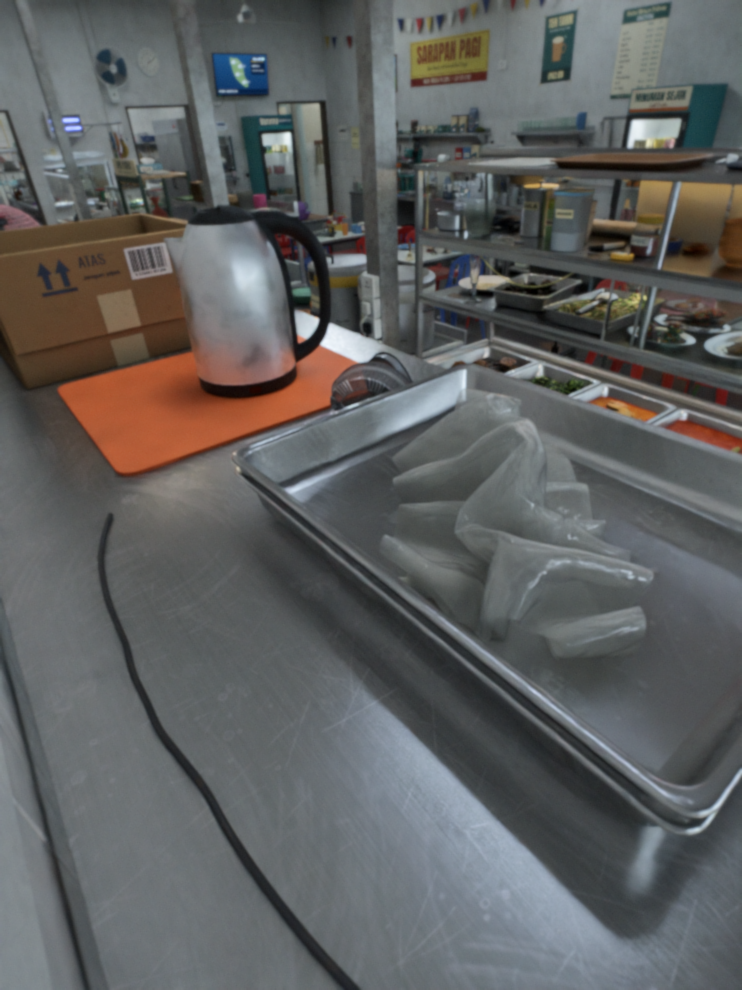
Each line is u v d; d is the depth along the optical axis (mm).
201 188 4455
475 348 2772
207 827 278
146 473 568
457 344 2951
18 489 553
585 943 233
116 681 354
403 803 283
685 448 454
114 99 7723
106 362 819
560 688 318
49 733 326
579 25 5897
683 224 1868
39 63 5294
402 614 331
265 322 666
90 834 278
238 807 285
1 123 14565
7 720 331
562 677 324
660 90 4991
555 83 6323
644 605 368
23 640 387
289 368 725
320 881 256
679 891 247
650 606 367
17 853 239
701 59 5172
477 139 7418
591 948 231
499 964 228
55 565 453
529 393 558
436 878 255
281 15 8563
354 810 282
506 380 576
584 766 268
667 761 280
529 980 224
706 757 271
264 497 437
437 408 599
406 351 2827
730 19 4902
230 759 307
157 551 462
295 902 249
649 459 480
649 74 5546
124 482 556
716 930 234
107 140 7927
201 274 628
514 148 2237
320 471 521
